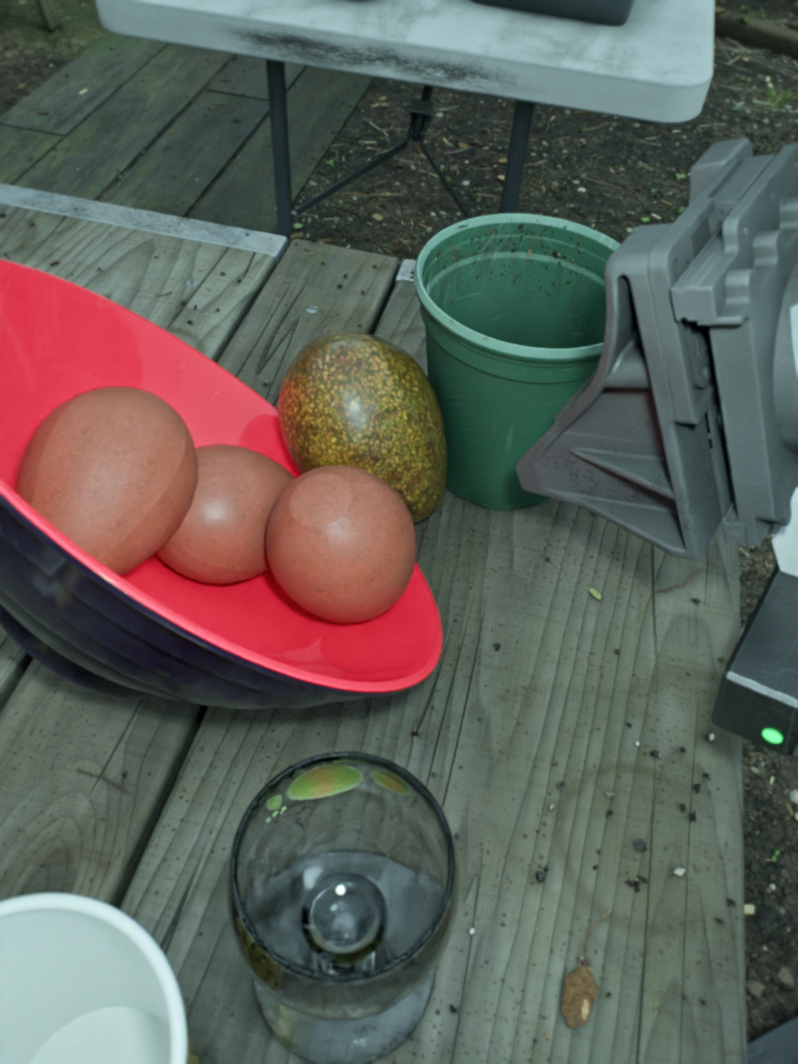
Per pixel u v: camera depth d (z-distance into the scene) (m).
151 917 0.294
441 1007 0.281
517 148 1.101
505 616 0.383
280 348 0.497
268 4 0.998
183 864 0.306
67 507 0.266
